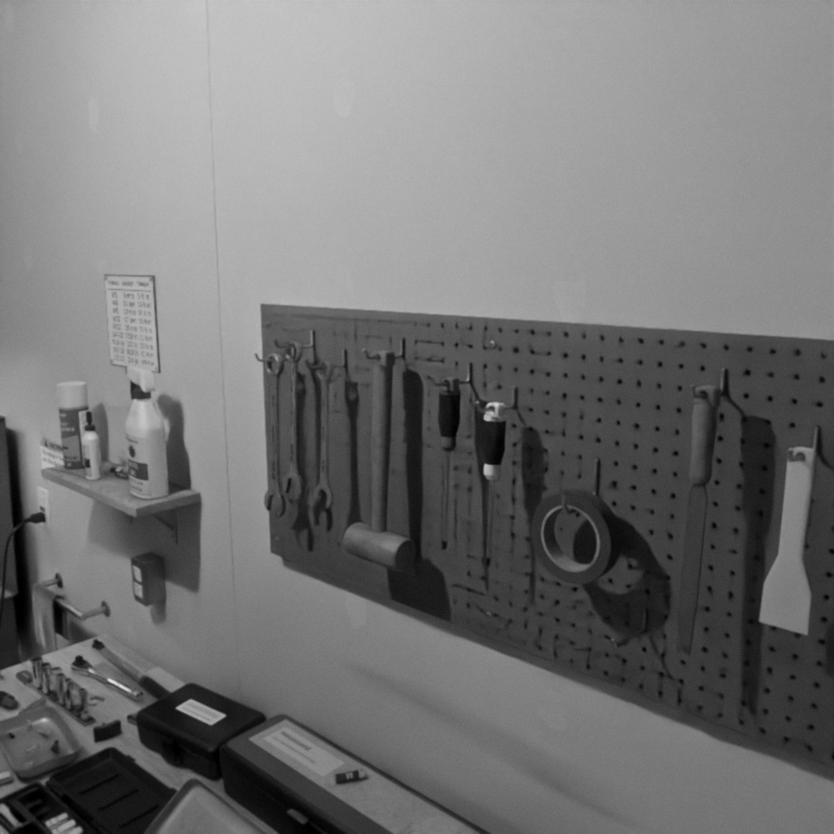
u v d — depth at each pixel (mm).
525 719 1193
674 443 946
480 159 1103
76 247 1931
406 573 1283
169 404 1742
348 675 1461
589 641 1066
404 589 1292
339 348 1313
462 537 1192
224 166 1492
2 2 2027
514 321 1074
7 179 2147
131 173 1715
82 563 2167
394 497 1277
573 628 1081
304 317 1361
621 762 1089
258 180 1431
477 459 1151
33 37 1936
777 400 858
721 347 891
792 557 820
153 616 1935
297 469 1349
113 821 1357
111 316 1852
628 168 961
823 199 821
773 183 852
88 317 1939
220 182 1507
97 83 1760
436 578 1240
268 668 1633
